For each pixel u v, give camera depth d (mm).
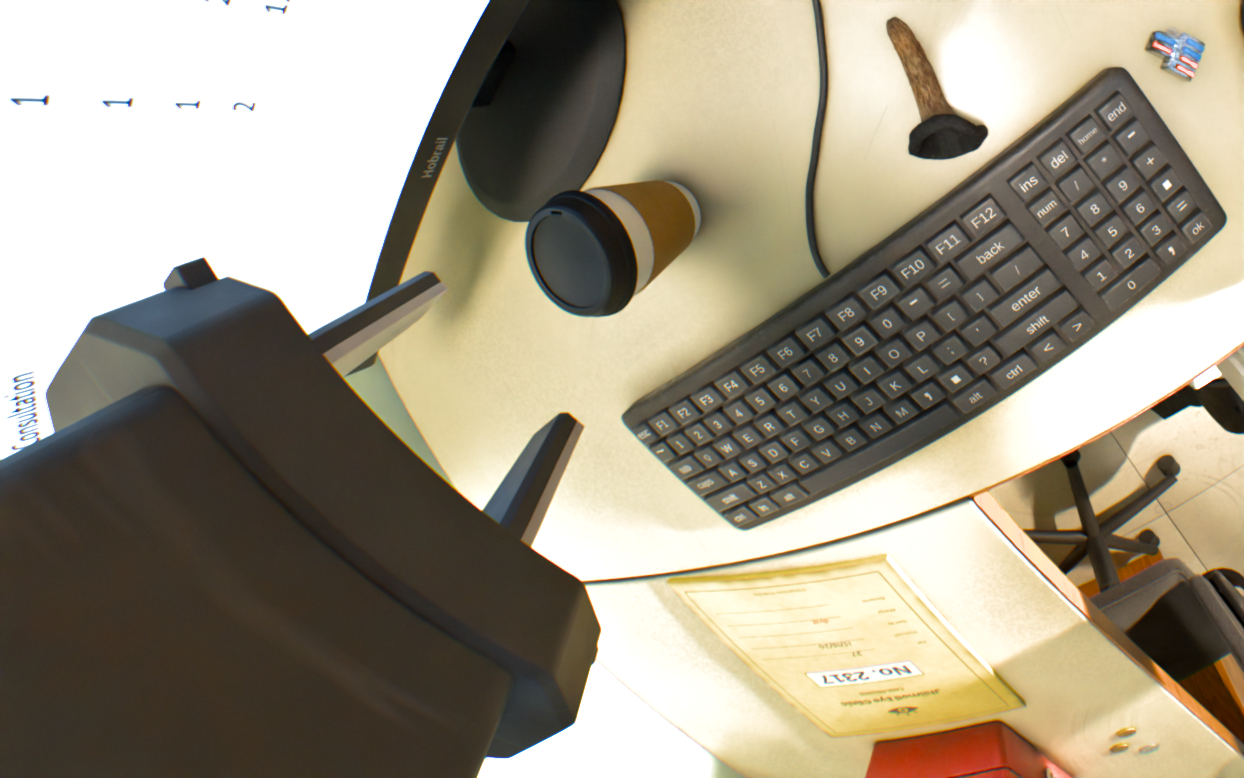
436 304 263
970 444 270
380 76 126
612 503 251
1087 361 279
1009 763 179
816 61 294
